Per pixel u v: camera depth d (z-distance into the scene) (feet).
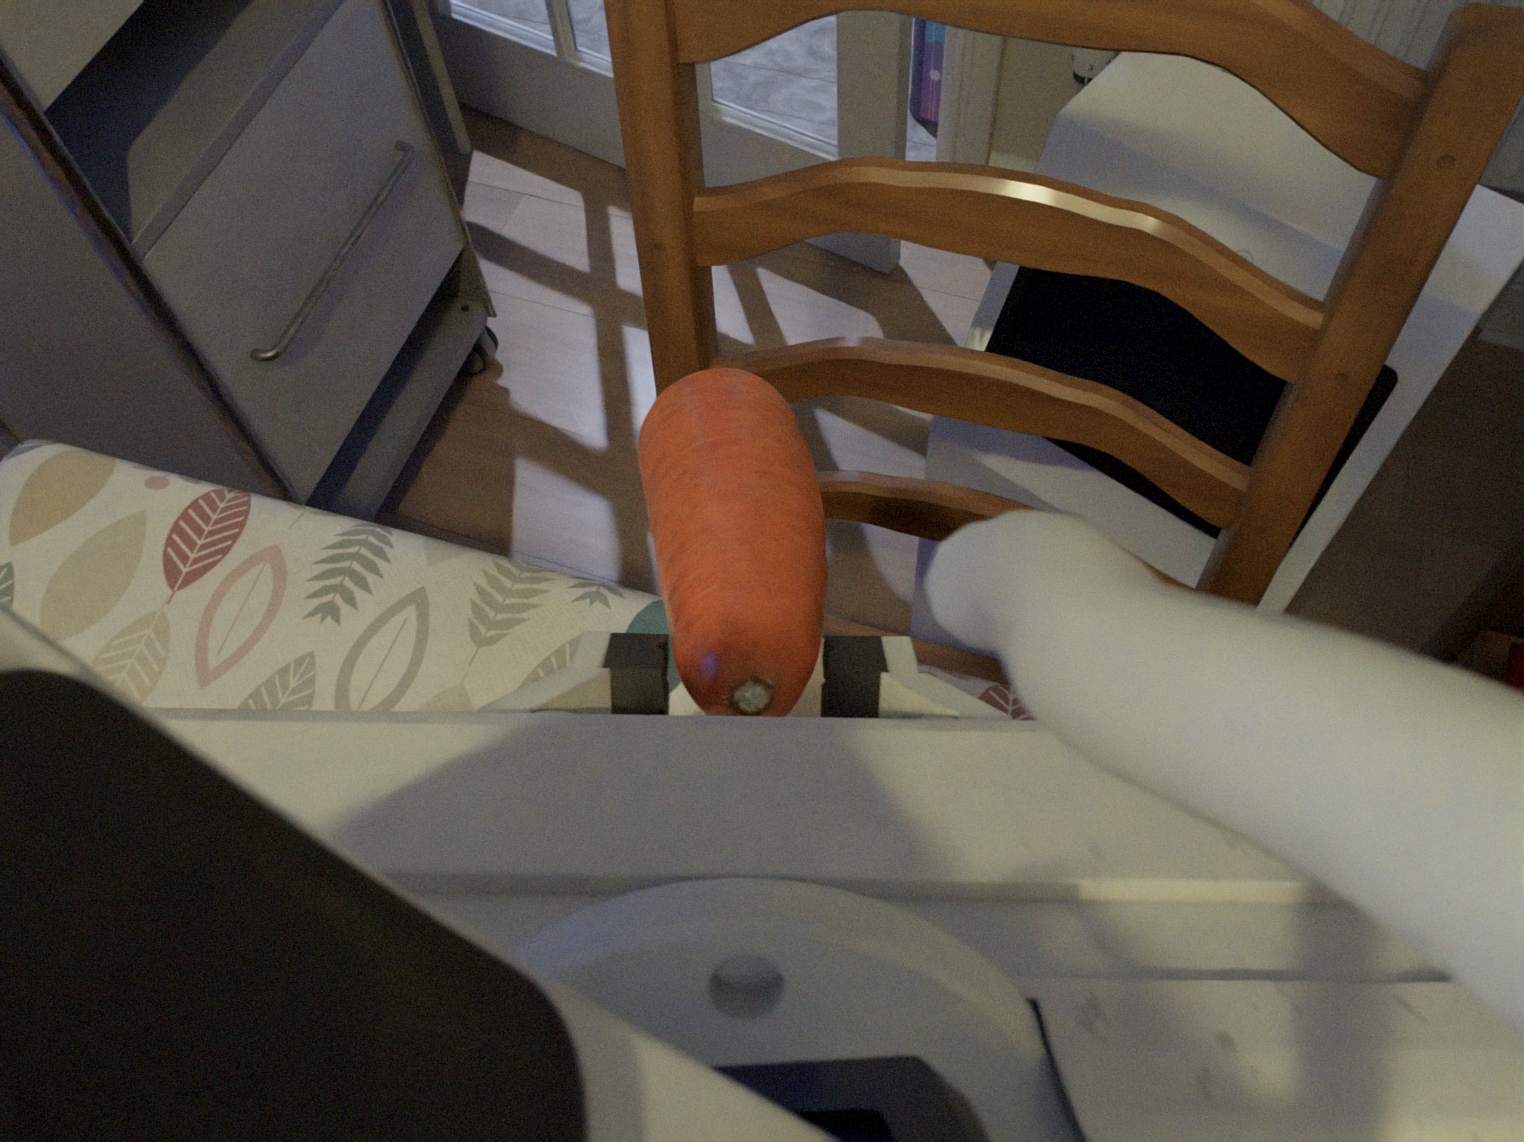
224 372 3.884
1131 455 2.423
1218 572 2.527
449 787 0.482
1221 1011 0.376
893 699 0.647
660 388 2.594
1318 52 1.705
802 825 0.465
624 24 1.942
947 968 0.348
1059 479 3.403
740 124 5.590
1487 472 5.152
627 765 0.500
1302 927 0.429
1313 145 2.953
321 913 0.167
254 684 2.053
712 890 0.352
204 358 3.747
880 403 5.486
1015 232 2.113
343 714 0.537
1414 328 2.756
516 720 0.534
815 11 1.891
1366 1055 0.359
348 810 0.466
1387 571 4.944
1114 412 2.359
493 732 0.522
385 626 2.089
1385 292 1.904
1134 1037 0.364
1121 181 3.021
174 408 4.064
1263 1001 0.381
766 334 5.717
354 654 2.068
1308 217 2.838
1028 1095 0.361
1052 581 0.168
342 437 4.598
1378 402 2.845
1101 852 0.453
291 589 2.135
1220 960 0.412
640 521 5.237
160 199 3.472
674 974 0.343
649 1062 0.189
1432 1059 0.359
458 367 5.302
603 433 5.478
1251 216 2.874
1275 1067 0.355
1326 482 2.976
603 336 5.760
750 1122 0.190
